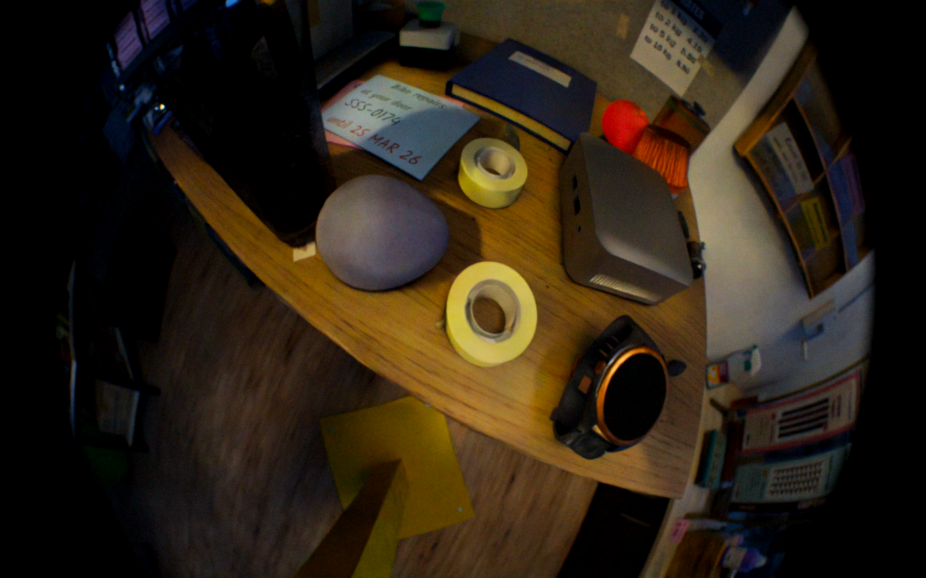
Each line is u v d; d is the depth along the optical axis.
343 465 0.797
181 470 0.532
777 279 0.274
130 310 0.495
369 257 0.113
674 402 0.157
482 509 0.821
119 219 0.813
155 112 0.168
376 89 0.228
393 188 0.118
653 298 0.170
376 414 0.894
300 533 0.645
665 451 0.141
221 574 0.355
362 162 0.193
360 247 0.110
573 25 0.251
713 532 0.323
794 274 0.220
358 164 0.192
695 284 0.208
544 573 0.713
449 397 0.142
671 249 0.150
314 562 0.205
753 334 0.425
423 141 0.204
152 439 0.497
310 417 0.849
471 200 0.193
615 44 0.240
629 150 0.237
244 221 0.159
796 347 0.283
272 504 0.663
